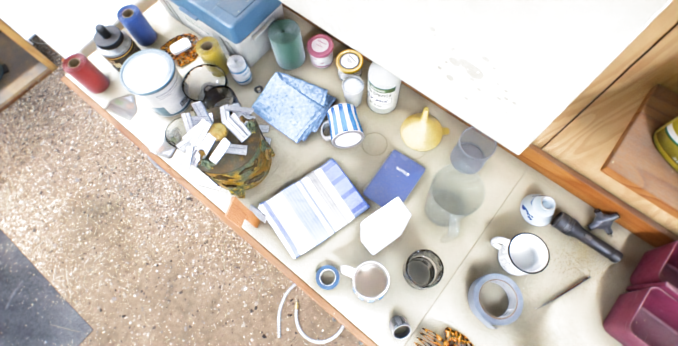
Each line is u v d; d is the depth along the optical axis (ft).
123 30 3.773
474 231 3.011
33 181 6.241
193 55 3.627
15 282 5.661
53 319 5.469
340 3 1.511
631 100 2.169
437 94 1.554
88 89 3.448
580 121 2.535
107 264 5.739
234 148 2.597
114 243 5.851
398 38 1.441
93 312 5.504
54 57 7.114
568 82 1.087
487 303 2.820
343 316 2.805
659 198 1.764
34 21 3.872
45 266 5.748
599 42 0.936
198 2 3.161
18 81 6.774
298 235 2.968
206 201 3.132
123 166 6.310
